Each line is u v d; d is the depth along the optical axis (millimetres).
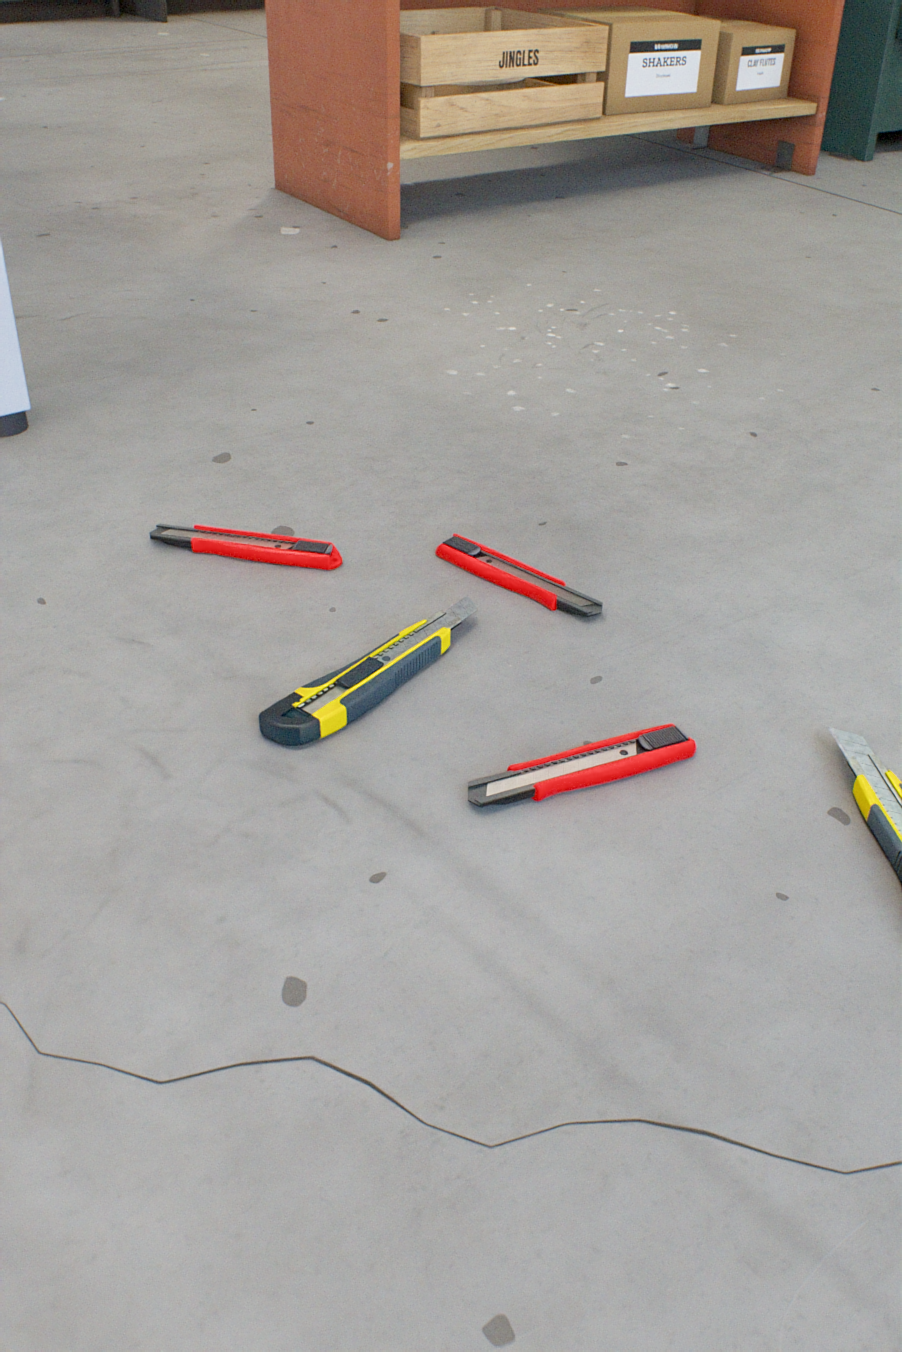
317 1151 494
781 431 1134
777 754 725
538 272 1531
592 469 1050
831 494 1025
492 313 1390
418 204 1796
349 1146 497
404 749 715
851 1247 467
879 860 651
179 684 761
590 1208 478
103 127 2206
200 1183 480
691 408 1174
